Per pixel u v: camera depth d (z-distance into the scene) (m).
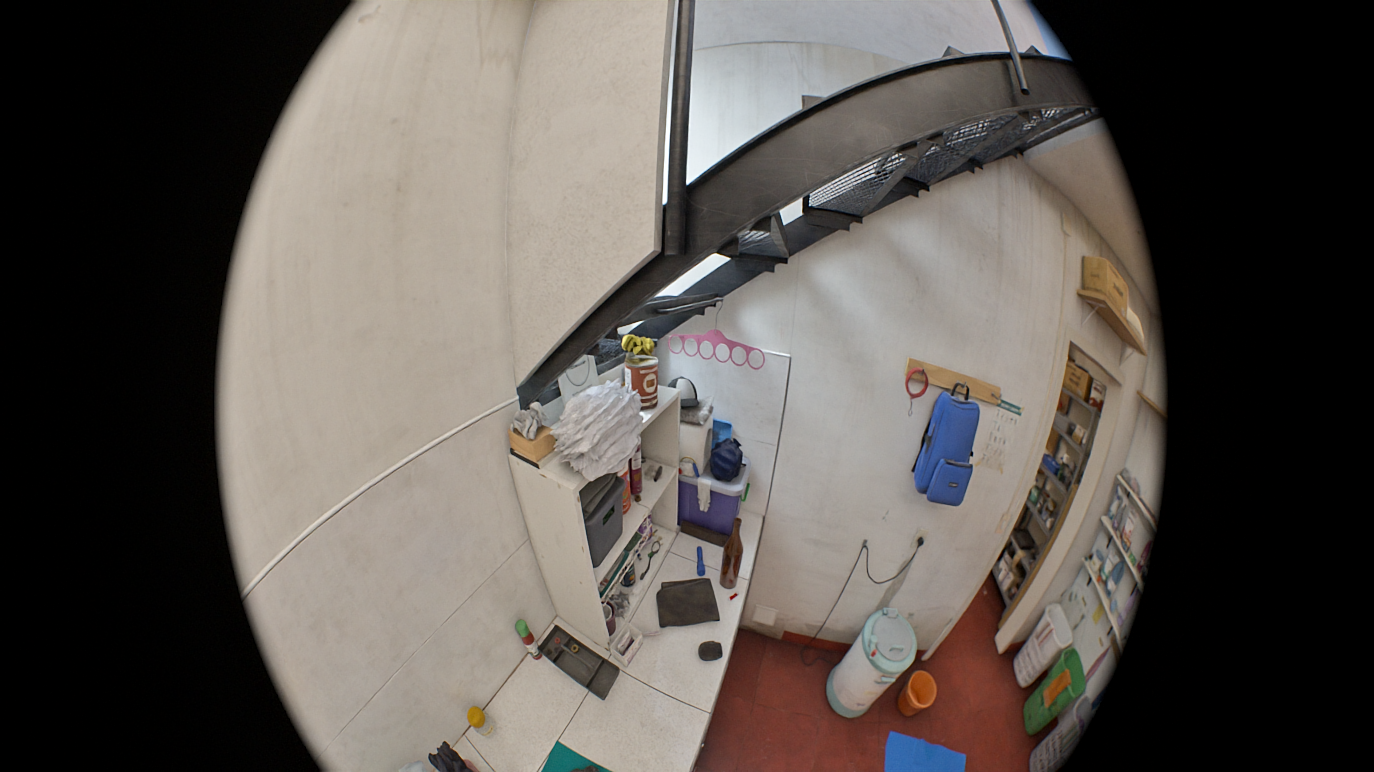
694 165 1.063
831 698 1.221
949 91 0.185
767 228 0.395
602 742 0.538
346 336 0.228
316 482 0.173
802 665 1.498
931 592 1.158
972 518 0.966
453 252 0.419
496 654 0.594
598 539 0.710
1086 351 0.406
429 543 0.426
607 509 0.716
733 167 0.378
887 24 0.482
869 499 1.189
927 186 0.691
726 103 0.919
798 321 1.107
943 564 1.091
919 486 0.954
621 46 0.318
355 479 0.262
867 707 1.079
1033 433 0.710
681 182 0.382
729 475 1.171
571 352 0.607
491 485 0.604
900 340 0.955
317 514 0.167
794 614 1.571
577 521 0.595
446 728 0.351
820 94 0.765
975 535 0.972
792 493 1.339
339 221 0.158
